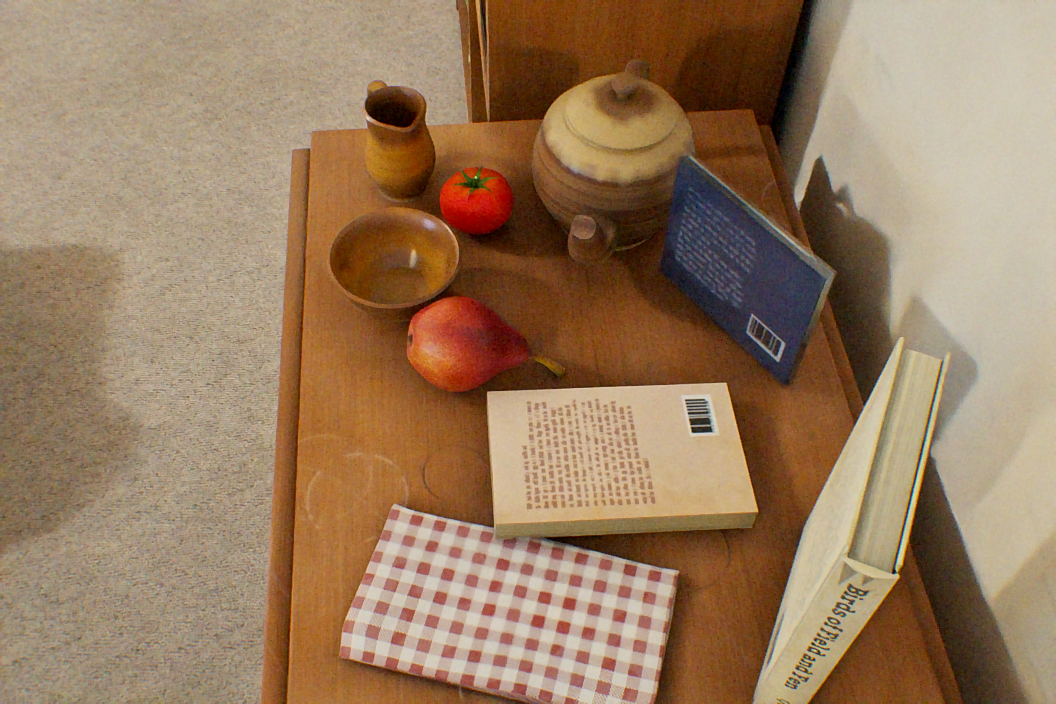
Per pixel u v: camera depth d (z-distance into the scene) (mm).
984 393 711
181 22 2134
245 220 1816
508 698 638
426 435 746
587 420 727
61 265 1749
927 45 761
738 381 779
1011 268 666
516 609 659
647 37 975
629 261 846
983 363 709
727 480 701
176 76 2036
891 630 667
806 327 718
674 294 827
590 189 779
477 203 821
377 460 734
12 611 1395
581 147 776
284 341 817
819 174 996
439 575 673
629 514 681
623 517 680
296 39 2108
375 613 656
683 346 797
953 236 740
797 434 752
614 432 722
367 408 759
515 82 1004
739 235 728
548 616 658
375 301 803
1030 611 670
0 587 1414
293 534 721
